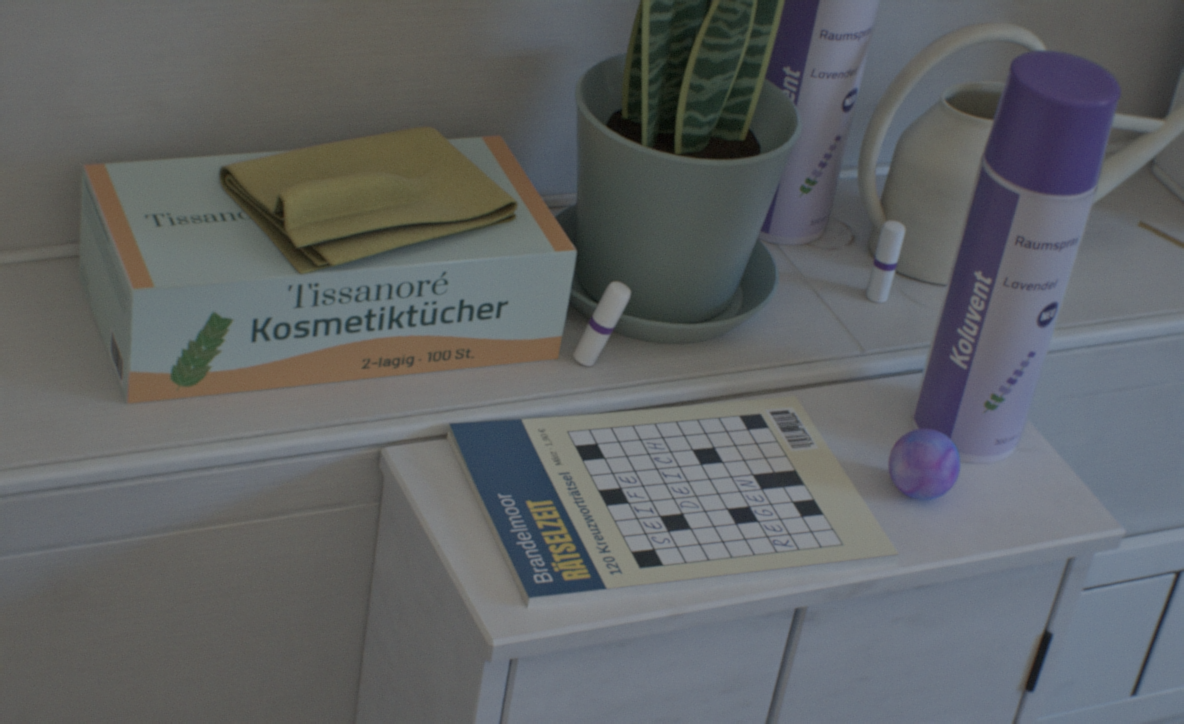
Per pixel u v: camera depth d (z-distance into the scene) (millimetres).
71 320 1245
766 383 1295
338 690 1304
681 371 1286
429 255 1217
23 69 1220
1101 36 1501
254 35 1263
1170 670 1579
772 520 1197
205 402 1205
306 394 1223
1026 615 1270
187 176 1245
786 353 1314
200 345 1189
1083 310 1394
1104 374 1400
